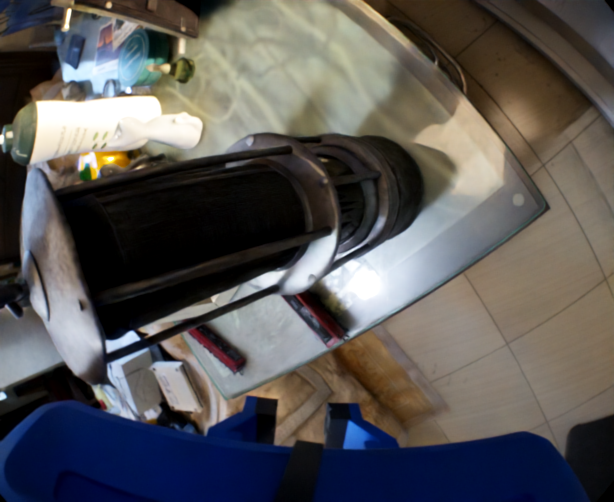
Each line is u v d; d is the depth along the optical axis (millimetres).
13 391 2568
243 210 138
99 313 98
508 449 96
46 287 81
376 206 216
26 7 848
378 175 208
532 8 503
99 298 78
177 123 366
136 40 380
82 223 92
